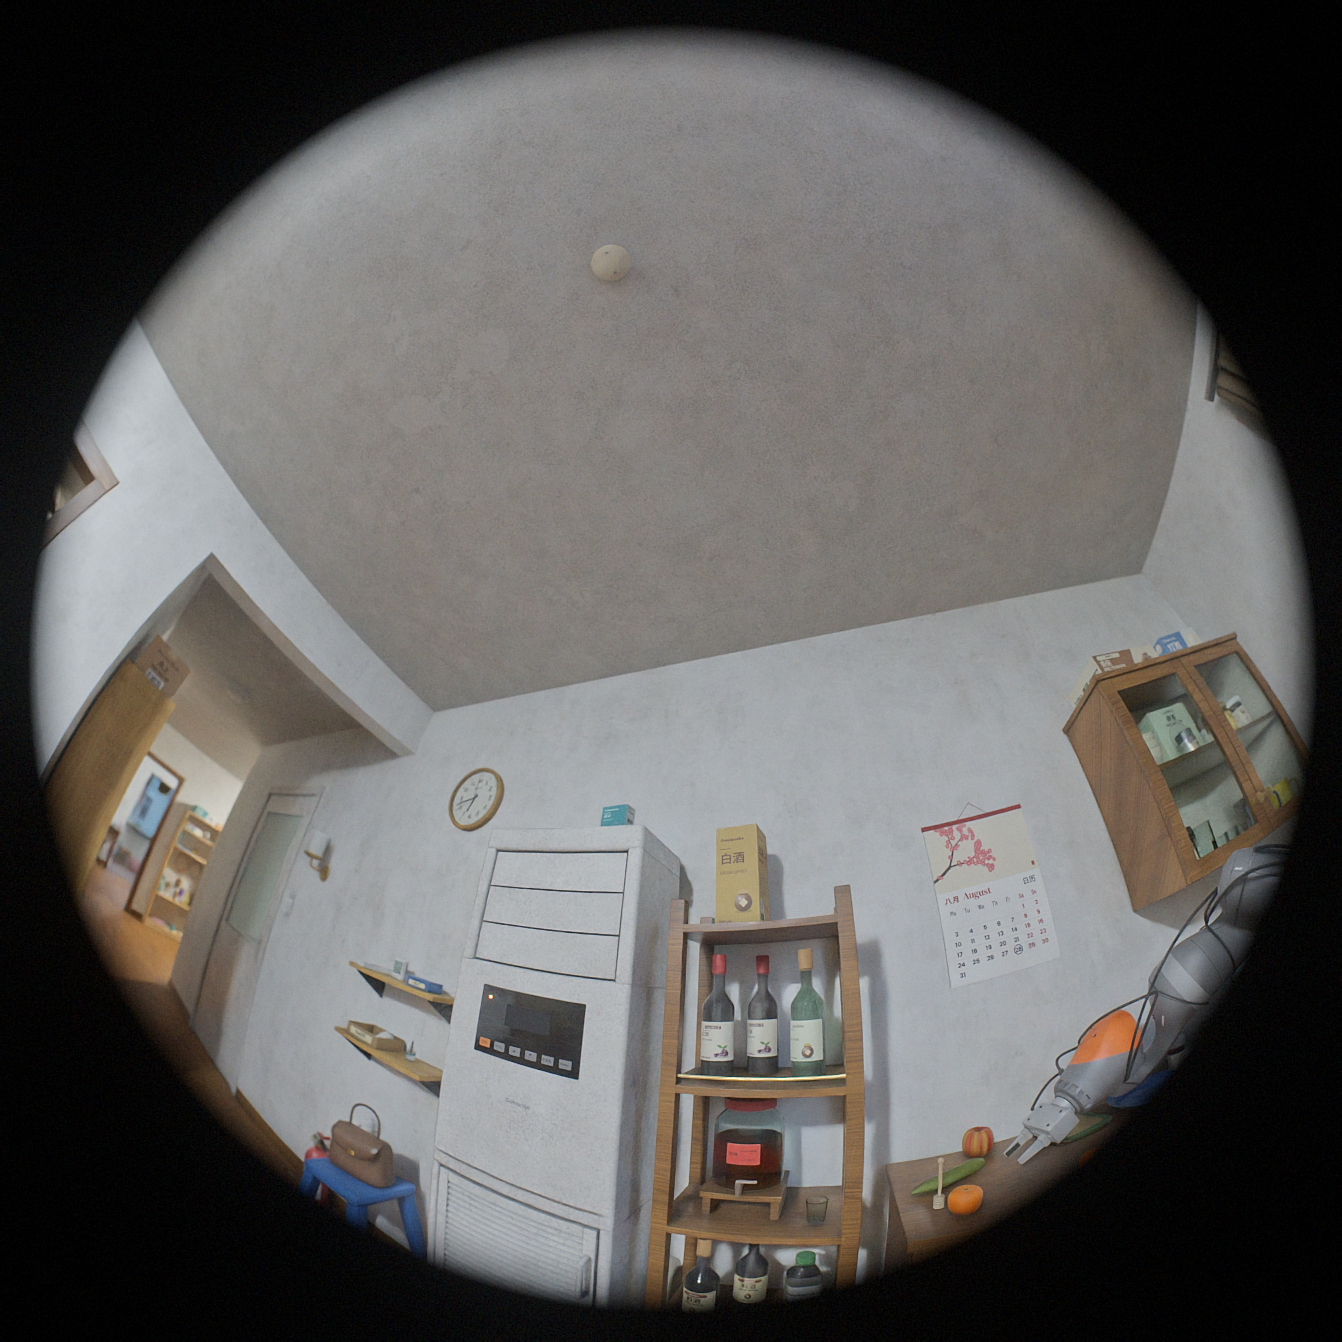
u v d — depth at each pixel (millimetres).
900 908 923
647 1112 634
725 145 506
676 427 1099
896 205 559
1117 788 731
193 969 1367
